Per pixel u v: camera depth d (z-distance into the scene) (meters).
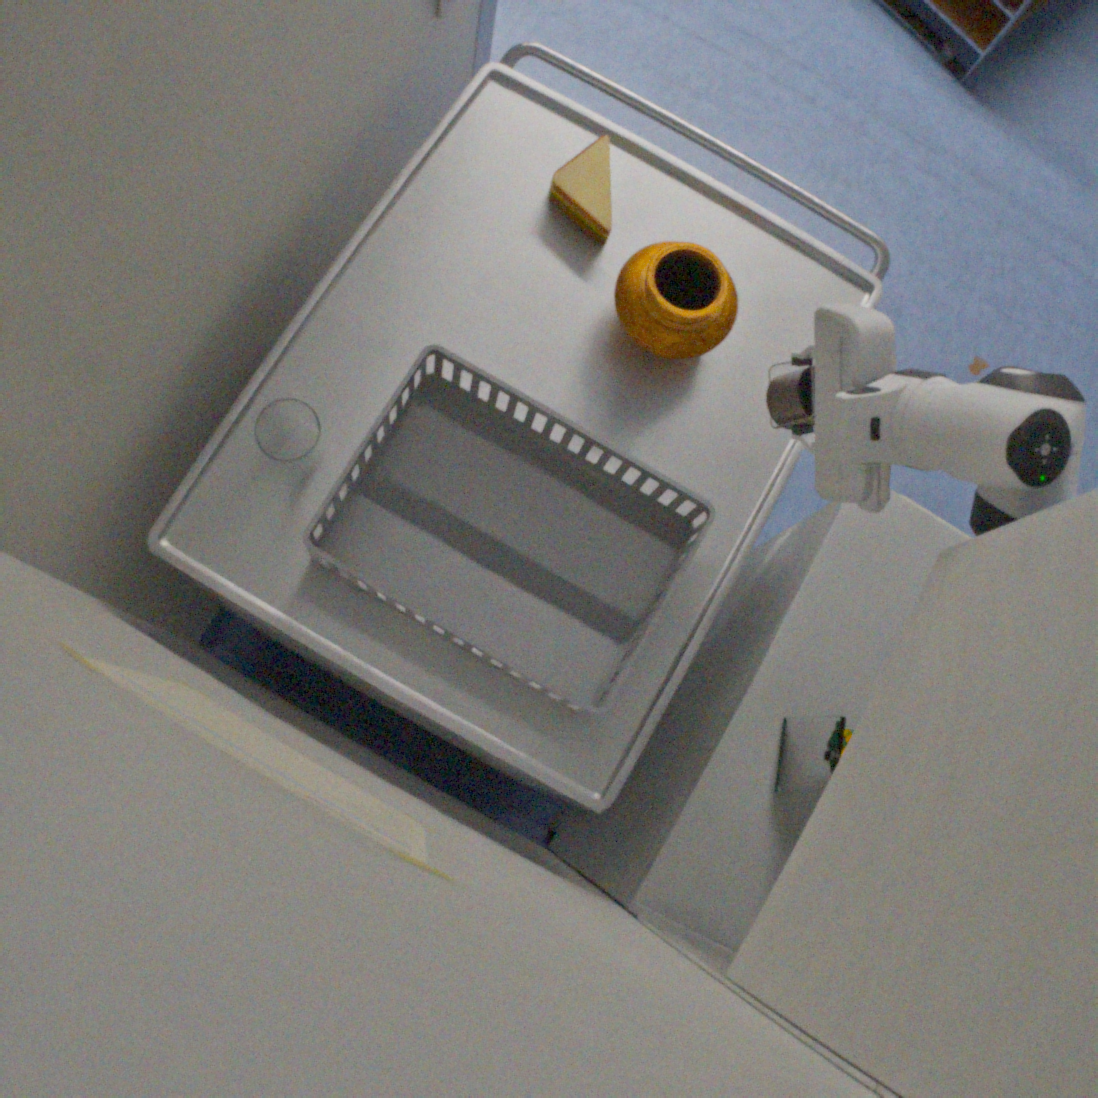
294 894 0.276
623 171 1.341
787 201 2.418
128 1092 0.106
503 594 1.217
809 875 0.796
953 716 0.718
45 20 0.598
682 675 1.218
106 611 1.158
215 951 0.182
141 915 0.176
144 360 1.074
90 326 0.917
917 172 2.489
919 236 2.452
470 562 1.219
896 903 0.640
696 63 2.461
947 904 0.581
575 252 1.310
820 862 0.791
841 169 2.457
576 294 1.300
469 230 1.297
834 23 2.547
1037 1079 0.410
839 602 1.304
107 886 0.181
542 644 1.213
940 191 2.488
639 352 1.297
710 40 2.481
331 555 1.199
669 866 1.217
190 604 1.776
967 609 0.797
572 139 1.341
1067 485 0.922
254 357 1.402
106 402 1.041
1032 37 2.647
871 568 1.318
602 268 1.311
